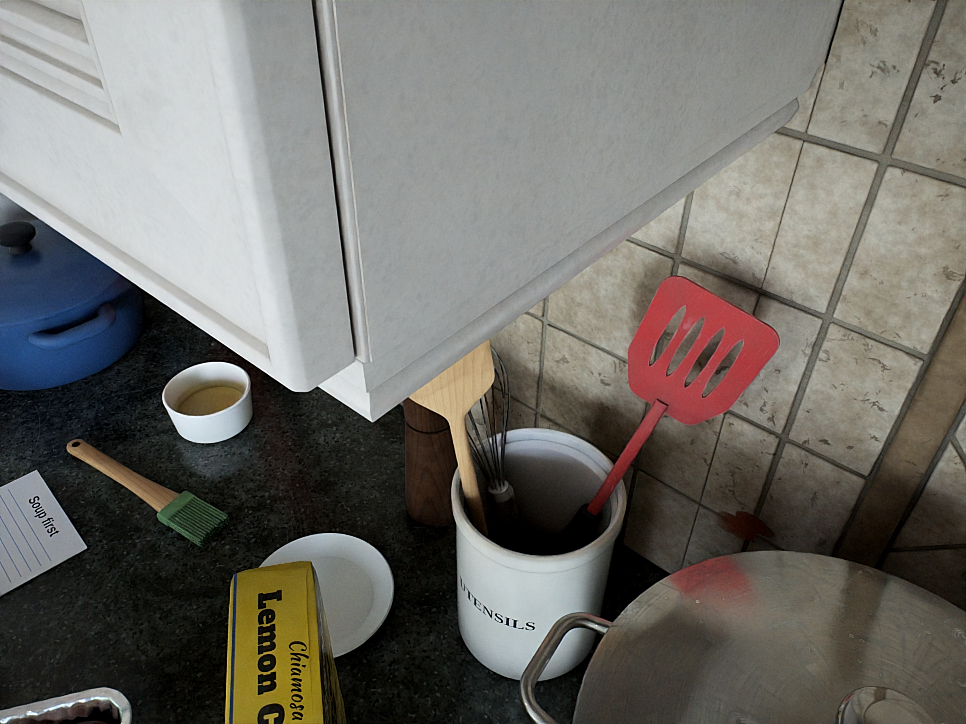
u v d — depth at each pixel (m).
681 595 0.400
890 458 0.481
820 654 0.361
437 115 0.191
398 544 0.714
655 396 0.519
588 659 0.630
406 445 0.682
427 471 0.682
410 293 0.213
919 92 0.380
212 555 0.702
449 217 0.212
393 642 0.639
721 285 0.507
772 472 0.559
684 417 0.516
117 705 0.551
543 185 0.242
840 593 0.396
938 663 0.361
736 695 0.346
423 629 0.648
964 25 0.355
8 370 0.836
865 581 0.407
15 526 0.721
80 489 0.759
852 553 0.536
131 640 0.637
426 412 0.639
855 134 0.408
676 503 0.638
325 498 0.755
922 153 0.392
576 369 0.638
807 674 0.352
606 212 0.288
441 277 0.221
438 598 0.671
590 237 0.289
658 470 0.632
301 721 0.388
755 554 0.426
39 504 0.741
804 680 0.349
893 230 0.420
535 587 0.532
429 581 0.684
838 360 0.479
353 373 0.220
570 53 0.223
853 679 0.350
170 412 0.786
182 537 0.717
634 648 0.376
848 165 0.418
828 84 0.405
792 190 0.445
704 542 0.639
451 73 0.188
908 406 0.466
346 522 0.733
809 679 0.350
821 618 0.379
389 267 0.201
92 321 0.822
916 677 0.353
